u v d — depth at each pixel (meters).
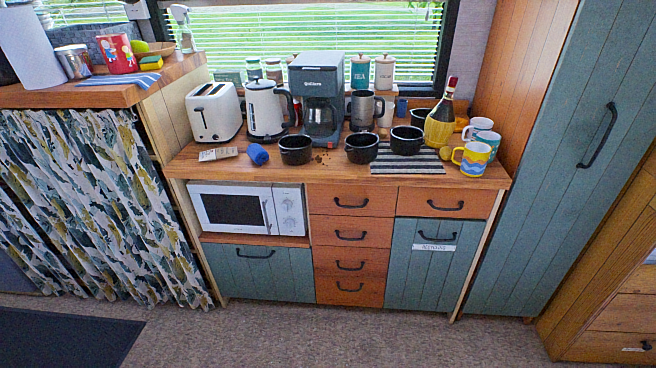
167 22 1.382
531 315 1.411
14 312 1.603
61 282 1.589
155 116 1.064
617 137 0.876
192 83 1.303
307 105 1.122
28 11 0.874
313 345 1.443
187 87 1.267
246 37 1.357
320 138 1.158
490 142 1.000
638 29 0.714
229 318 1.567
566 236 1.114
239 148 1.193
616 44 0.738
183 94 1.240
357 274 1.350
